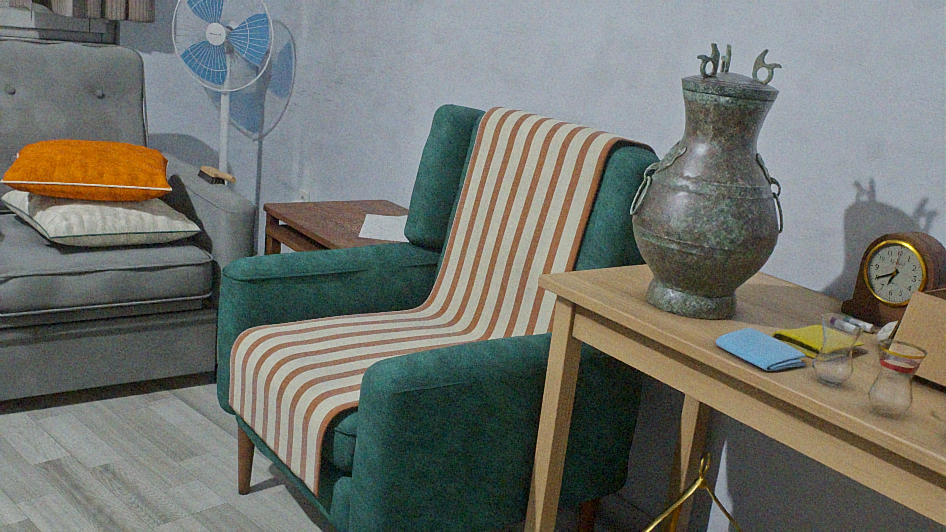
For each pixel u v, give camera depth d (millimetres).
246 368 1979
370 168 3173
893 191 1676
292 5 3567
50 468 2267
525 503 1835
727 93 1437
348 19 3226
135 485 2236
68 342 2529
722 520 2043
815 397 1247
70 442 2400
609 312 1542
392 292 2317
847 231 1755
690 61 2029
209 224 2778
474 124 2316
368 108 3157
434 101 2835
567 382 1703
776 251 1885
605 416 1905
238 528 2109
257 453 2455
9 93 2847
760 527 1962
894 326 1473
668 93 2086
